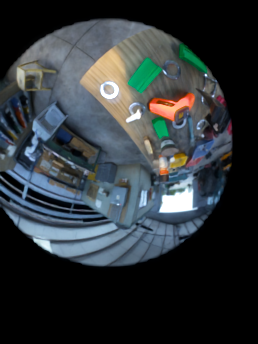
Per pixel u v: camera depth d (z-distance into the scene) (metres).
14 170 1.323
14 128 0.871
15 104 0.521
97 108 1.195
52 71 0.553
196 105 0.114
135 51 0.079
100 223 3.610
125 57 0.103
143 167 2.874
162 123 0.219
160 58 0.071
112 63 0.126
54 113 1.203
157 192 7.677
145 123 0.279
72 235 1.472
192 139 0.207
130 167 2.878
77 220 1.401
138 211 1.815
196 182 3.968
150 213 6.093
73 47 0.312
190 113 0.152
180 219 2.491
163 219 4.193
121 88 0.190
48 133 1.028
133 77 0.132
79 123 1.620
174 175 0.687
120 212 1.783
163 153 0.316
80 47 0.332
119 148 2.119
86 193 3.584
